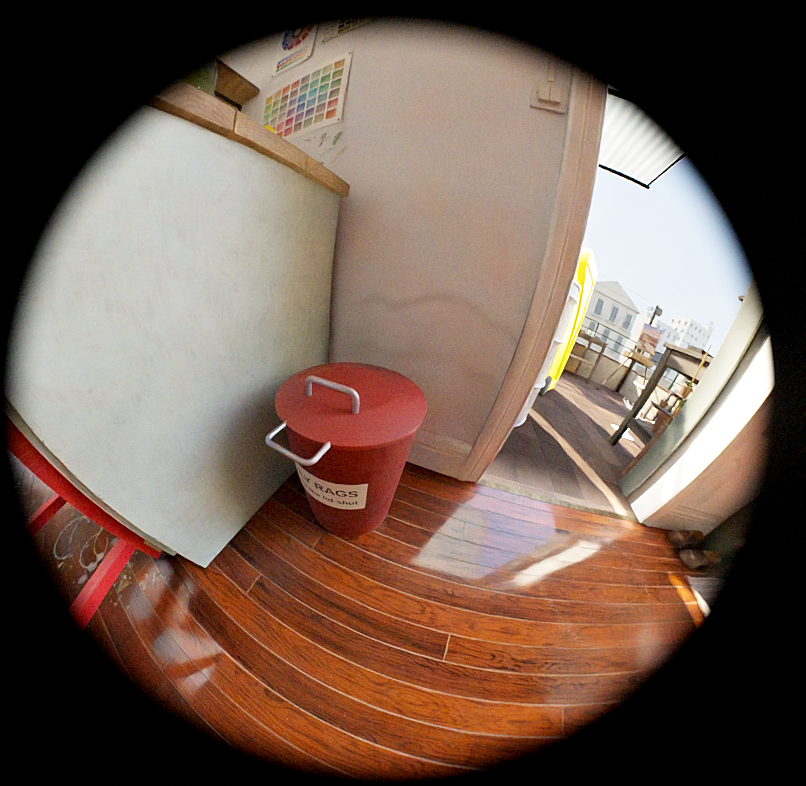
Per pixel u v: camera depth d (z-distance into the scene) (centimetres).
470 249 39.4
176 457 24.3
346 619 29.8
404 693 16.8
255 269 29.5
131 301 12.8
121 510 14.1
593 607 26.0
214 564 31.8
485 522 55.9
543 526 53.1
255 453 44.9
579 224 24.9
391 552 46.3
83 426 9.7
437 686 17.9
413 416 32.7
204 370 27.2
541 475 75.0
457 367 55.4
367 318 58.2
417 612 32.7
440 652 24.3
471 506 61.3
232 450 37.4
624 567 32.9
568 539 47.3
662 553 31.3
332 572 39.3
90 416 10.6
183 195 12.2
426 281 47.3
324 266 47.0
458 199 33.8
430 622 30.5
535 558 43.4
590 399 178.1
